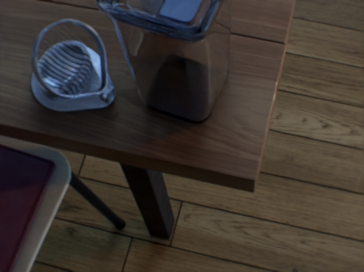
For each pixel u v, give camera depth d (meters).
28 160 1.079
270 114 0.775
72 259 1.480
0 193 1.055
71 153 1.594
